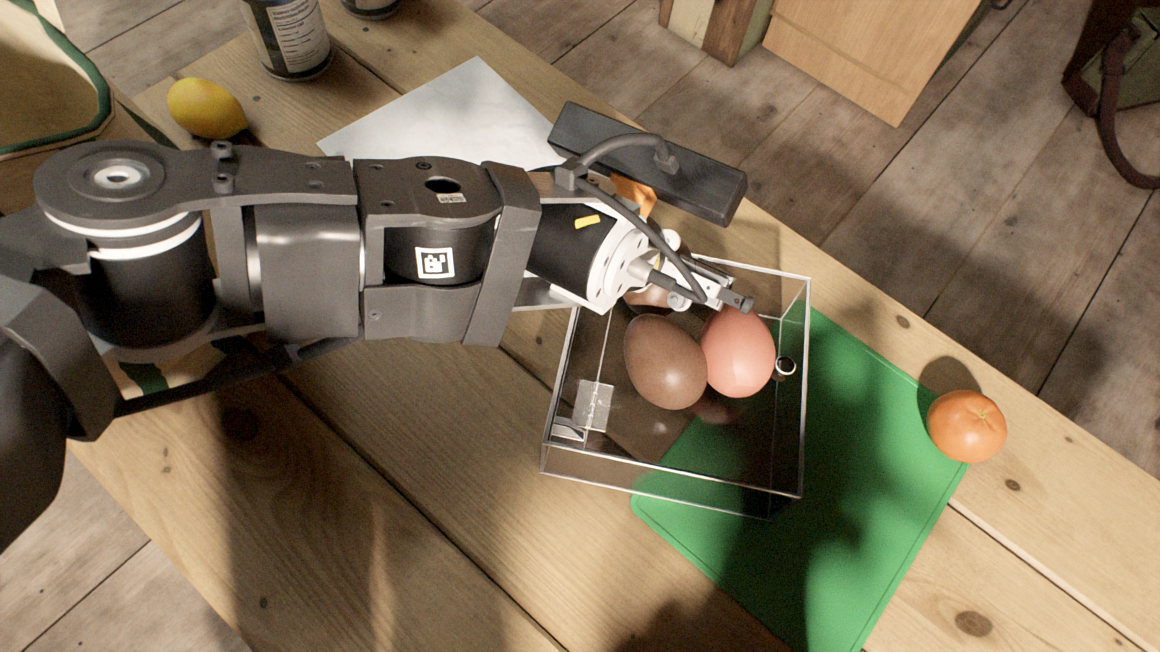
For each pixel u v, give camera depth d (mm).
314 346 364
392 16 862
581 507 607
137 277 301
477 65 835
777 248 749
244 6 724
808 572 595
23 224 279
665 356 527
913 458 650
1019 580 608
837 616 581
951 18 1644
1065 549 624
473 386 650
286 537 577
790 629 573
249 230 319
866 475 639
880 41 1793
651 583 583
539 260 393
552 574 580
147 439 604
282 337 344
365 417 628
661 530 602
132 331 319
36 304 251
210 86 723
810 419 660
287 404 628
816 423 658
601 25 2023
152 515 576
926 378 691
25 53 571
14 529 250
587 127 447
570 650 558
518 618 563
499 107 808
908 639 579
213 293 349
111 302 307
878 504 627
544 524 598
